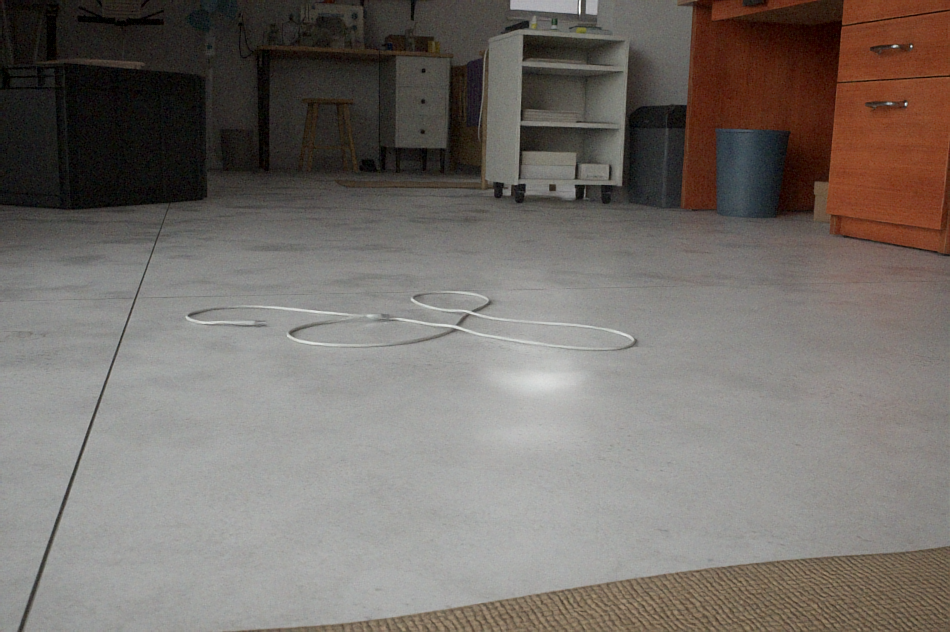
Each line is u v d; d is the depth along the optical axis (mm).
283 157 6259
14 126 2809
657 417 827
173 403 829
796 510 622
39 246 1893
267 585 500
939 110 2120
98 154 2821
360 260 1797
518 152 3393
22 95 2771
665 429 793
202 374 931
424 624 442
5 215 2543
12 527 560
